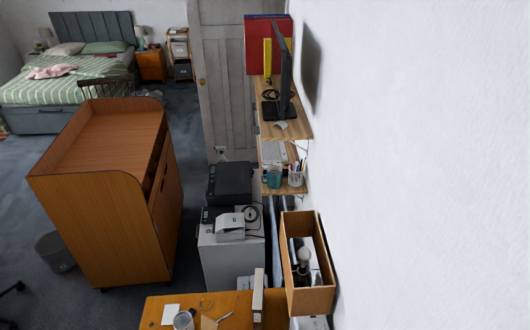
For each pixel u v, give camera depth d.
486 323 0.414
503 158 0.373
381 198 0.723
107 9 5.053
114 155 2.009
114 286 2.304
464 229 0.448
